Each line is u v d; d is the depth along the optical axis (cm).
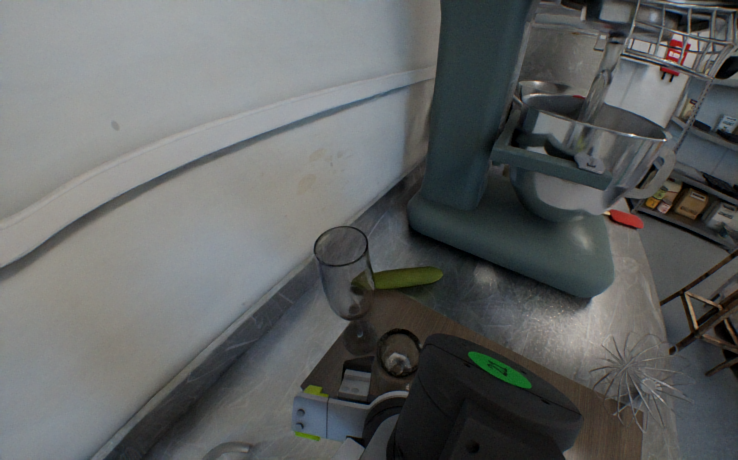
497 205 49.2
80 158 12.9
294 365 31.9
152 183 18.0
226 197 24.6
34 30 8.4
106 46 11.7
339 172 40.2
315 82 29.1
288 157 29.9
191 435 24.4
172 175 19.3
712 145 146.6
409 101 52.5
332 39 28.6
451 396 5.9
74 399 14.8
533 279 42.2
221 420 26.1
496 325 35.7
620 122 35.9
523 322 35.8
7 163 9.1
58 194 11.5
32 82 8.9
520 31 28.4
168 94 16.7
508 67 31.3
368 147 45.1
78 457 15.4
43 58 9.0
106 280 16.7
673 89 149.8
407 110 53.2
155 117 16.5
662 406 23.3
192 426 25.2
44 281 12.2
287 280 36.4
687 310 95.0
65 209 12.1
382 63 39.2
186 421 25.5
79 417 15.2
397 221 56.6
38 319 11.9
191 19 15.7
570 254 37.7
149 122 16.3
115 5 10.9
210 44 17.8
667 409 22.8
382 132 47.5
